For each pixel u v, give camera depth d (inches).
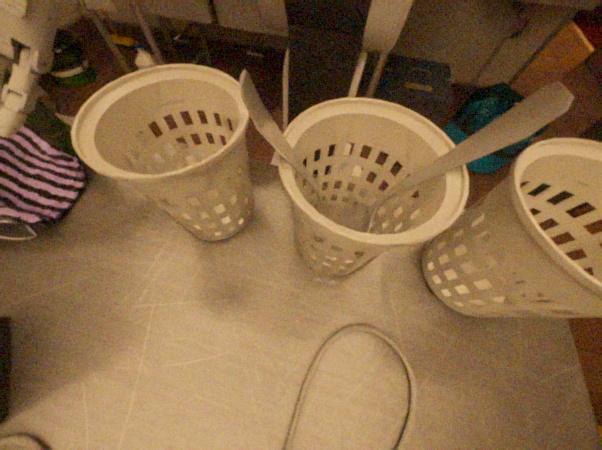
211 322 8.32
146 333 8.10
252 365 7.72
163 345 7.94
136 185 5.81
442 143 5.91
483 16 53.04
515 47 56.09
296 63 14.22
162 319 8.33
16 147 10.80
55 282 8.87
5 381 7.23
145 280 8.99
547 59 85.63
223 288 8.92
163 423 6.95
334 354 7.93
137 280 8.99
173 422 6.96
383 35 11.49
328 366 7.75
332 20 11.54
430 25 56.94
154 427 6.90
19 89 7.19
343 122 6.84
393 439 6.89
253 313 8.50
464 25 55.23
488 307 7.09
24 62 6.98
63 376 7.45
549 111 4.01
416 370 7.76
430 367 7.81
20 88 7.19
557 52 88.37
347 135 7.27
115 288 8.82
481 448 6.84
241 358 7.81
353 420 7.09
